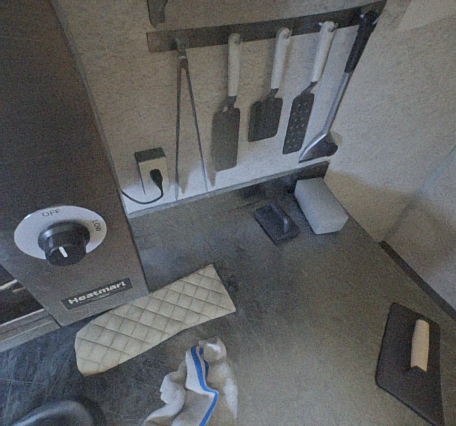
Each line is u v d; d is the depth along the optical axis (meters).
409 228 1.846
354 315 0.835
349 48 0.832
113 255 0.339
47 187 0.247
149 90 0.685
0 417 0.677
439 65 1.035
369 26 0.756
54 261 0.269
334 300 0.862
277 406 0.686
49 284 0.329
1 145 0.213
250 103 0.822
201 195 0.978
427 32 0.916
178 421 0.608
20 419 0.633
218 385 0.681
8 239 0.268
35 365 0.727
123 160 0.785
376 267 0.943
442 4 0.872
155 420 0.640
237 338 0.778
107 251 0.330
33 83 0.195
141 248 0.949
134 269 0.373
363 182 1.384
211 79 0.728
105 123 0.698
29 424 0.613
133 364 0.728
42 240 0.269
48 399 0.687
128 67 0.635
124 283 0.384
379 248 0.992
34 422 0.614
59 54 0.189
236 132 0.848
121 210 0.297
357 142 1.149
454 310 1.754
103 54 0.601
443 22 0.918
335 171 1.227
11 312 0.384
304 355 0.759
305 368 0.740
